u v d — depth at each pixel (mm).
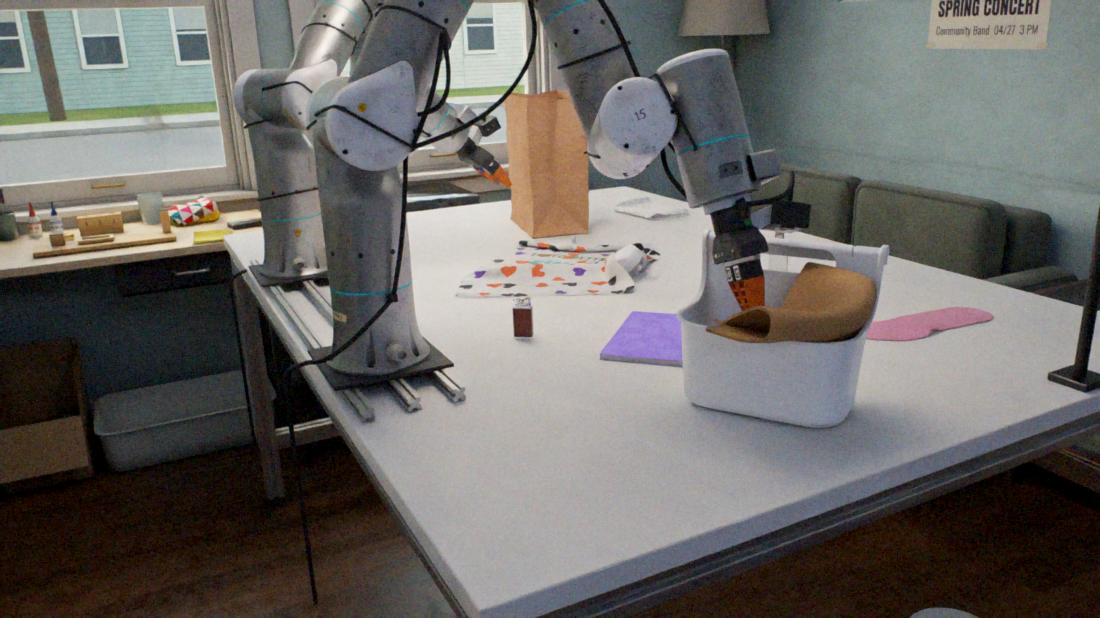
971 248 2617
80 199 3000
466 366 1361
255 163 1766
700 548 894
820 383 1079
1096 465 2381
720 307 1263
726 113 1082
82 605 2116
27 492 2667
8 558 2320
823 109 3562
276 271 1803
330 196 1215
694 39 3897
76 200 2991
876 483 1006
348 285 1245
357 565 2255
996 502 2465
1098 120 2548
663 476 1007
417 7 1119
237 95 1741
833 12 3425
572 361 1370
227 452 2900
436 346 1453
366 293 1245
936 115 3065
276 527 2442
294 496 2607
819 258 1192
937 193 2738
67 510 2558
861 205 2991
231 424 2898
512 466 1040
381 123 1123
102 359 3107
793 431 1110
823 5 3467
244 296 2363
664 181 4021
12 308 2933
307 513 2511
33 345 2877
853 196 3067
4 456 2586
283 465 2801
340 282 1249
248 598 2130
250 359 2414
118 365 3137
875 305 1141
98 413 2869
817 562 2213
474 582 820
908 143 3197
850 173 3484
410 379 1315
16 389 2880
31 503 2602
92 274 3020
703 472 1013
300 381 3443
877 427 1114
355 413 1190
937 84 3040
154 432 2785
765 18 3596
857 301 1090
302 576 2214
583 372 1324
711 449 1069
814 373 1076
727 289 1252
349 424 1179
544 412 1187
